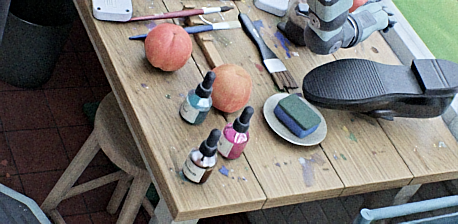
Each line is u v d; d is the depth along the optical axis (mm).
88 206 2214
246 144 1411
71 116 2417
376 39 1785
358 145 1515
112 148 1652
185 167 1296
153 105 1395
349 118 1561
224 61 1545
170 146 1343
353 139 1521
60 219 1918
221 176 1337
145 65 1458
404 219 1838
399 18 1899
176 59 1423
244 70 1428
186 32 1450
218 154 1369
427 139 1603
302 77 1597
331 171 1440
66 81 2509
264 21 1681
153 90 1420
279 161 1411
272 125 1443
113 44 1466
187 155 1342
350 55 1707
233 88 1396
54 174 2247
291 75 1572
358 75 1519
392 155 1530
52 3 2443
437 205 1361
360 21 1510
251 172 1368
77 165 1818
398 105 1538
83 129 2399
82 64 2586
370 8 1554
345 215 2013
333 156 1469
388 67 1548
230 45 1586
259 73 1558
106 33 1480
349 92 1487
